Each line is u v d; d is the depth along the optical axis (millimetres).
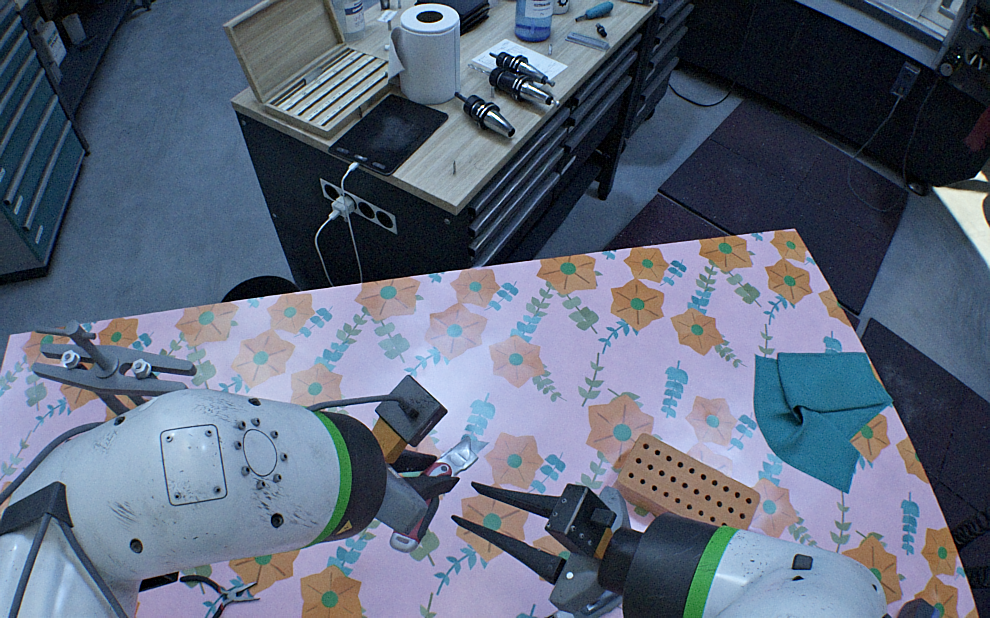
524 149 1447
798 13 2460
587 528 435
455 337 1063
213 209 2404
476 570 832
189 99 2862
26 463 874
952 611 769
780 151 2732
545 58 1535
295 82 1403
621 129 2175
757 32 2658
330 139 1315
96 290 2142
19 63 1924
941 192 2686
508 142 1324
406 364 1027
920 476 917
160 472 272
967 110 2199
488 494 588
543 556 498
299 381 1000
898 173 2742
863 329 2156
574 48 1574
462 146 1311
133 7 3525
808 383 1016
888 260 2378
